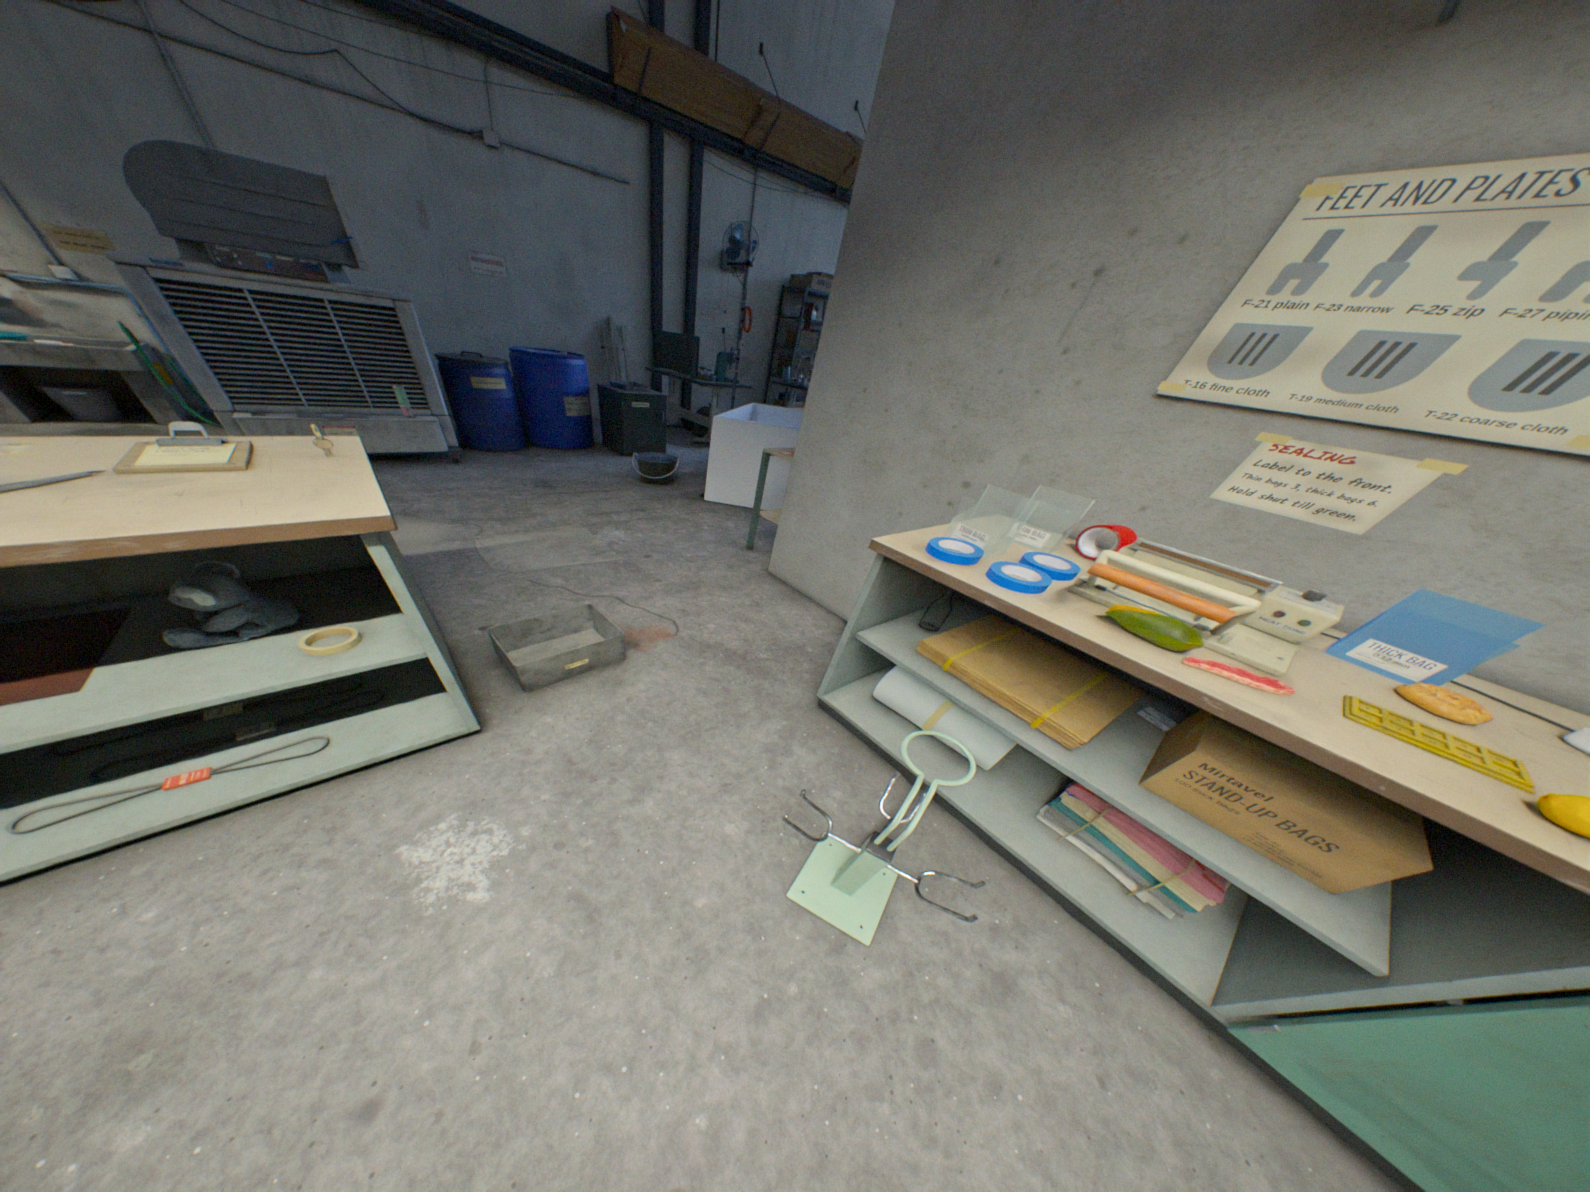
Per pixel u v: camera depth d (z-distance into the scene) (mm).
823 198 5115
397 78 3119
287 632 1002
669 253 4690
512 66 3355
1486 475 749
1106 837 1046
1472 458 753
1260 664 735
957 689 1118
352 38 2930
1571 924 553
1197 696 671
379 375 2863
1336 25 712
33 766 984
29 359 2759
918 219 1267
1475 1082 595
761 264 5271
